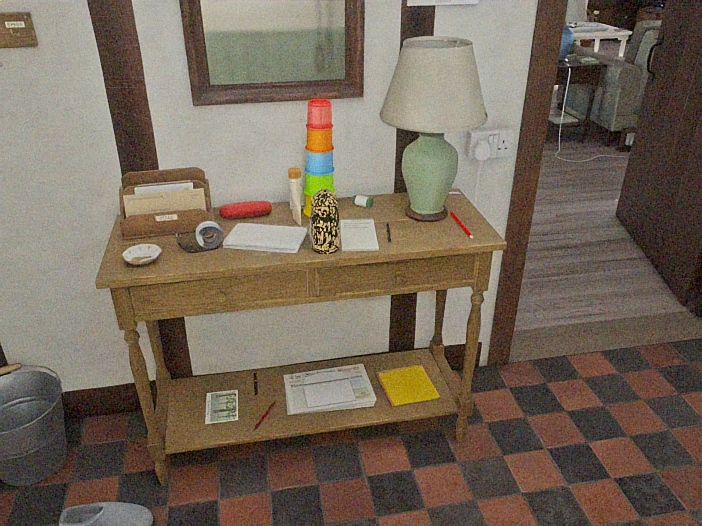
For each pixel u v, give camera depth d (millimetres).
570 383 2426
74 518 1871
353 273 1716
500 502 1937
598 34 6556
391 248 1699
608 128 4808
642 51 4553
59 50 1648
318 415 2046
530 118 1992
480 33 1838
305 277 1692
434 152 1736
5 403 2082
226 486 1993
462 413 2074
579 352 2596
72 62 1669
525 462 2078
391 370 2233
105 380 2206
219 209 1851
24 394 2105
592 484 1997
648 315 2833
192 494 1966
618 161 4589
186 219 1761
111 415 2276
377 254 1670
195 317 2146
